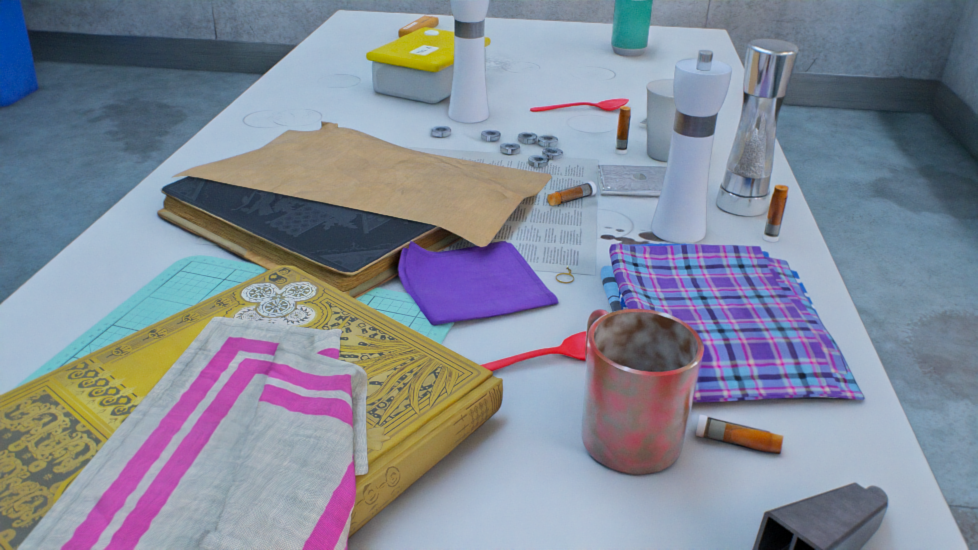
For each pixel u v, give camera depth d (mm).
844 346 740
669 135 1062
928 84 3397
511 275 825
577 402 667
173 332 665
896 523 565
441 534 549
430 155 1069
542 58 1474
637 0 1440
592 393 584
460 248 877
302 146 1026
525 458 611
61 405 587
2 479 525
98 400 592
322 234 835
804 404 670
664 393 555
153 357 637
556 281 826
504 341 737
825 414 660
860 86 3434
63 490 518
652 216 952
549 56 1485
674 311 740
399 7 3500
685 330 596
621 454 588
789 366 686
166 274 815
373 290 798
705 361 687
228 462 539
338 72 1382
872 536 554
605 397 572
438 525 555
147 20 3662
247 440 545
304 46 1508
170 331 666
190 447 552
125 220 918
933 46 3323
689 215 881
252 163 976
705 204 888
